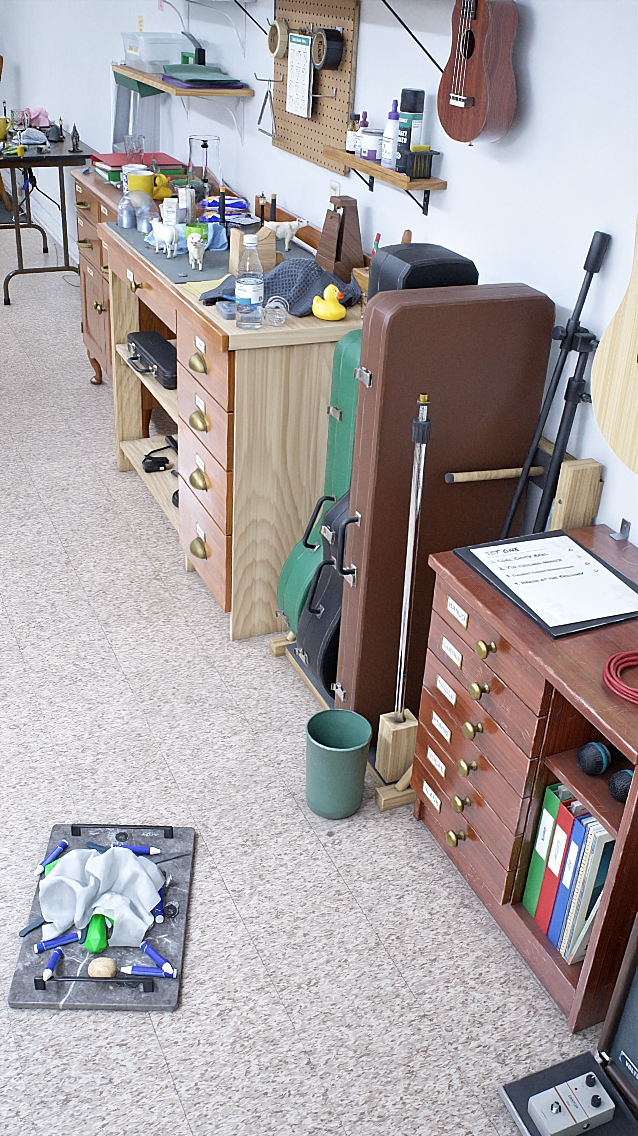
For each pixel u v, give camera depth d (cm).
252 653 286.1
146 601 305.9
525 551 203.2
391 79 266.7
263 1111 172.2
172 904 206.9
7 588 308.0
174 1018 186.7
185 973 195.2
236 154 371.6
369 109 279.5
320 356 260.2
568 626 180.7
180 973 193.4
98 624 294.3
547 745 182.7
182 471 301.4
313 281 264.5
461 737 204.3
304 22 301.0
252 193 363.8
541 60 211.8
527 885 198.9
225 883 214.9
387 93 269.6
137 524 346.3
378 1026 187.5
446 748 210.8
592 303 210.0
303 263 265.3
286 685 274.5
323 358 260.8
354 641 233.5
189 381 281.6
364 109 282.0
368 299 223.4
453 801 204.7
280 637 286.7
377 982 195.8
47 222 694.2
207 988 192.6
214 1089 175.2
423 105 248.1
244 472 267.0
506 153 227.8
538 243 222.8
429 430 200.3
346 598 233.7
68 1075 175.8
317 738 234.9
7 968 193.8
